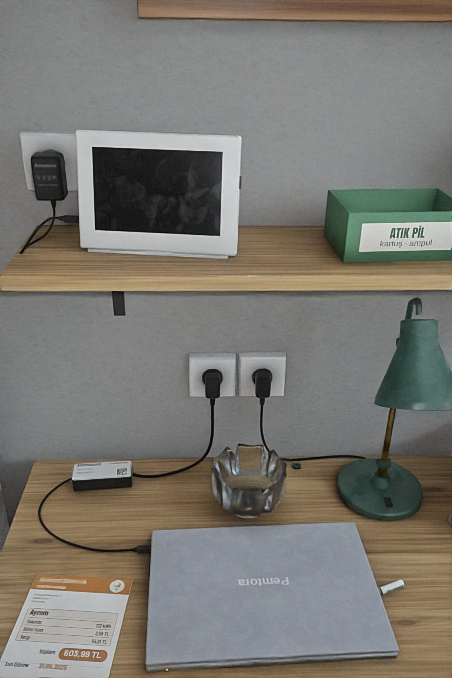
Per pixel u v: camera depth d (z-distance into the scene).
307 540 0.986
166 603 0.881
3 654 0.834
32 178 0.929
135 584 0.934
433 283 0.824
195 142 0.822
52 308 1.052
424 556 0.989
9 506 1.261
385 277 0.818
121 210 0.858
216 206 0.843
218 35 0.863
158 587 0.905
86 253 0.873
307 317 1.078
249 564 0.943
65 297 1.044
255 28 0.860
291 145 0.937
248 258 0.865
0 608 0.897
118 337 1.084
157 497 1.096
